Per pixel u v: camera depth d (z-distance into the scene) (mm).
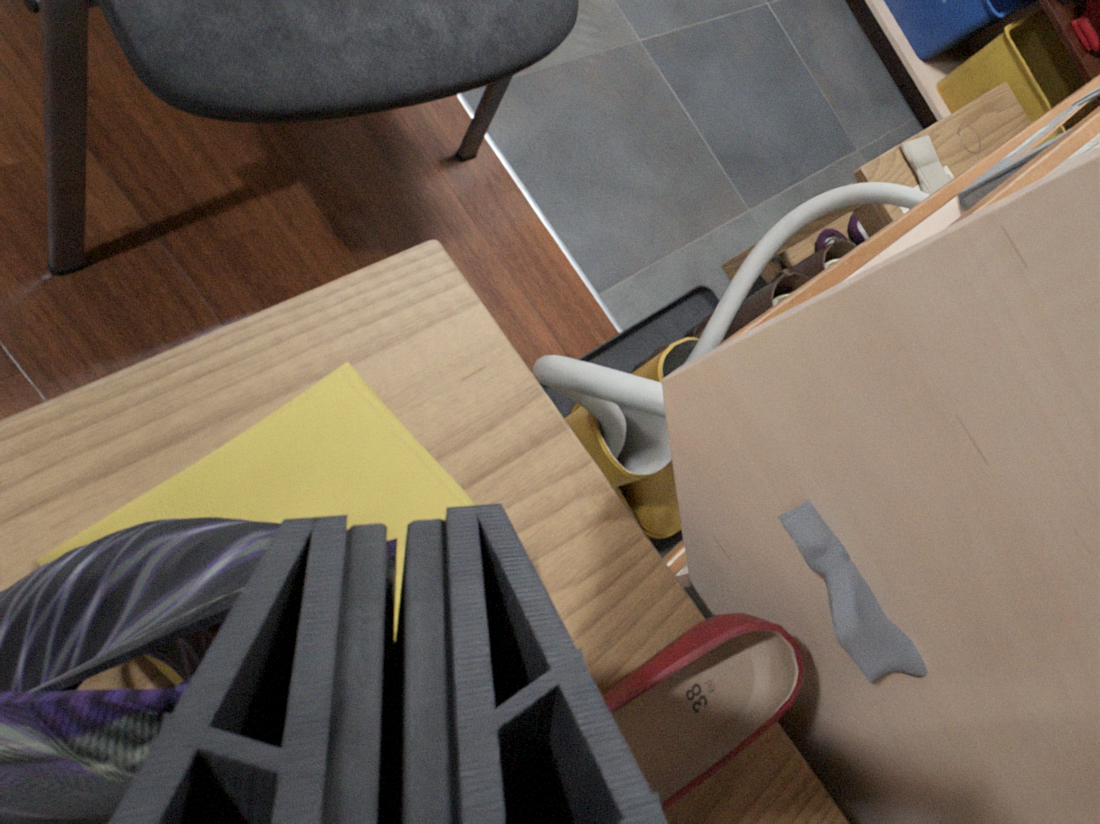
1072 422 397
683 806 515
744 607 593
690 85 1866
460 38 1047
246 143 1246
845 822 585
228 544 108
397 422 473
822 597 546
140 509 385
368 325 484
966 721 529
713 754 521
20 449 374
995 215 370
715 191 1816
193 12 831
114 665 69
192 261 1156
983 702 513
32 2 782
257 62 874
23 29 1114
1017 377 401
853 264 612
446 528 54
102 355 1062
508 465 511
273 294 1207
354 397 462
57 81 840
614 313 1560
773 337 467
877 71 2346
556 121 1608
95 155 1122
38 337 1028
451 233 1406
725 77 1945
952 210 715
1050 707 487
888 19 2294
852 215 1864
